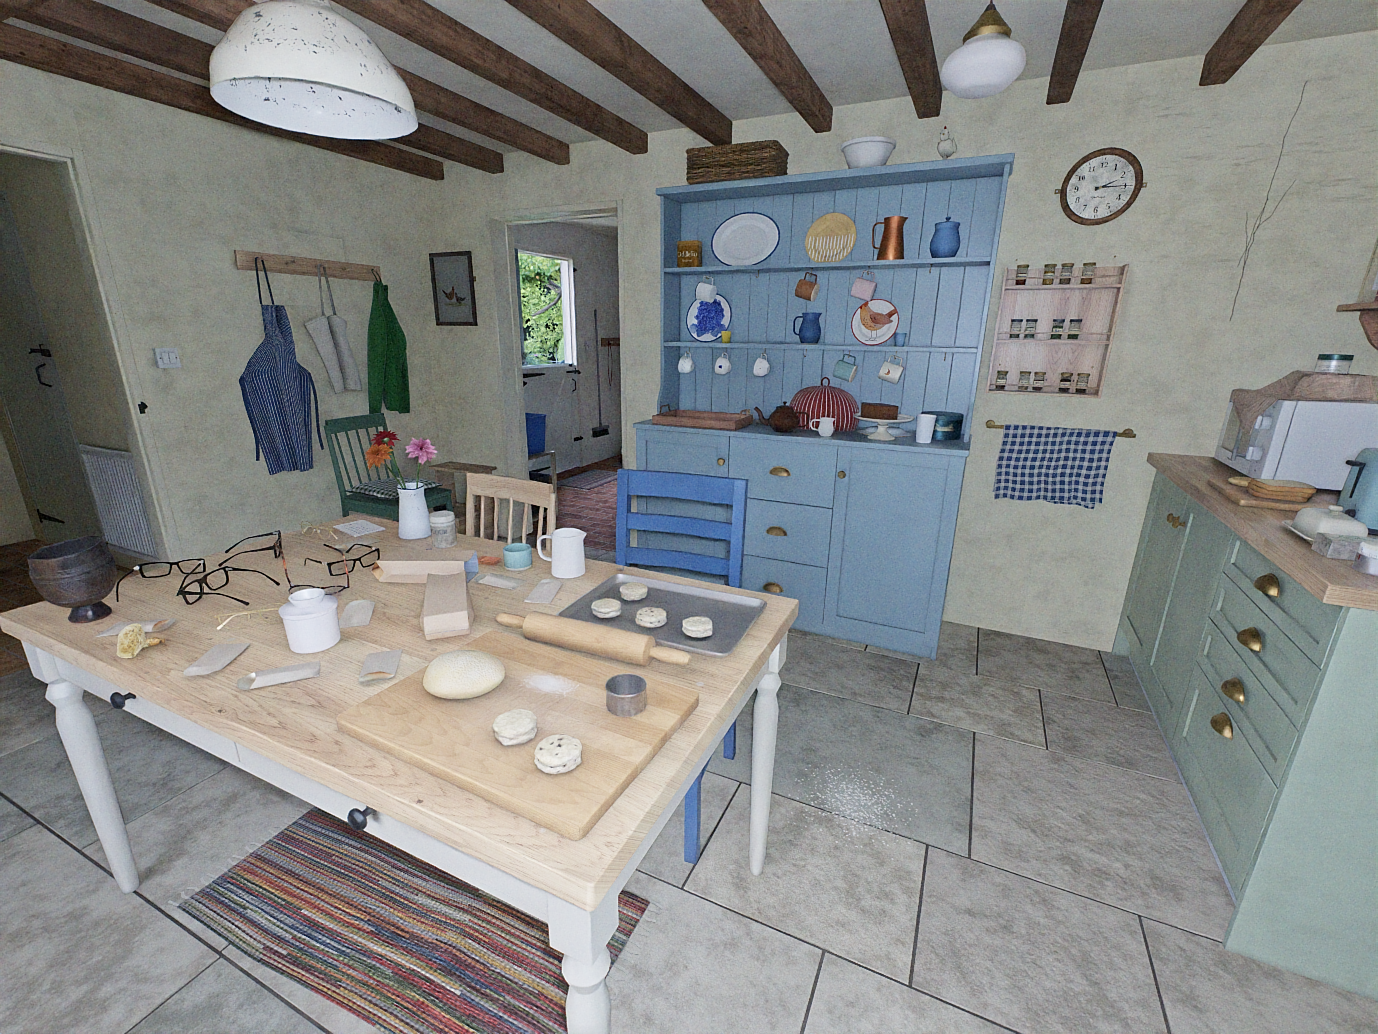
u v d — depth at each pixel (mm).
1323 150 2063
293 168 3118
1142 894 1553
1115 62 2195
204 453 2934
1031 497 2637
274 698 1005
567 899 695
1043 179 2408
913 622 2643
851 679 2508
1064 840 1717
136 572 3512
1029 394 2546
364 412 3669
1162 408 2436
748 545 2881
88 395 3237
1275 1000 1308
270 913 1467
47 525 3914
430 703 959
